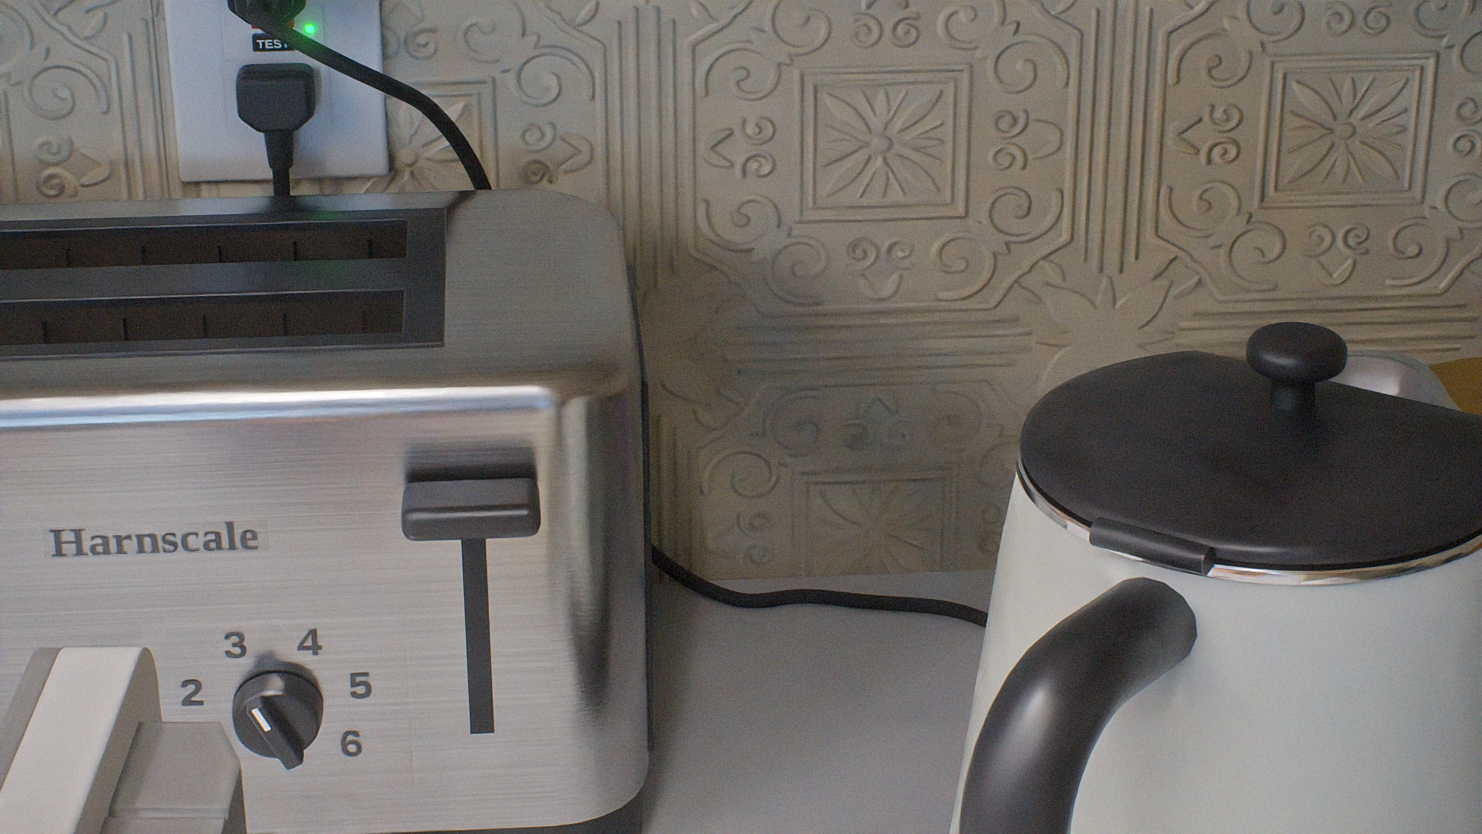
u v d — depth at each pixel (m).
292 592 0.871
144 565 0.864
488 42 1.027
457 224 0.960
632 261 1.066
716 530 1.116
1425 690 0.704
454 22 1.023
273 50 1.011
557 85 1.035
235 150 1.031
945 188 1.064
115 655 0.191
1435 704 0.707
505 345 0.870
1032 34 1.041
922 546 1.126
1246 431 0.728
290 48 1.011
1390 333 1.103
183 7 1.007
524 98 1.037
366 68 0.946
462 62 1.029
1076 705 0.657
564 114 1.040
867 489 1.113
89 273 0.919
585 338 0.875
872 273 1.076
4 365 0.858
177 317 0.906
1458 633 0.706
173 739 0.189
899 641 1.079
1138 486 0.708
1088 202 1.070
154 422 0.845
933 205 1.066
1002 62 1.045
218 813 0.181
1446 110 1.066
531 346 0.870
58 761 0.179
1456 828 0.723
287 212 0.966
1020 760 0.652
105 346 0.867
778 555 1.122
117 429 0.845
